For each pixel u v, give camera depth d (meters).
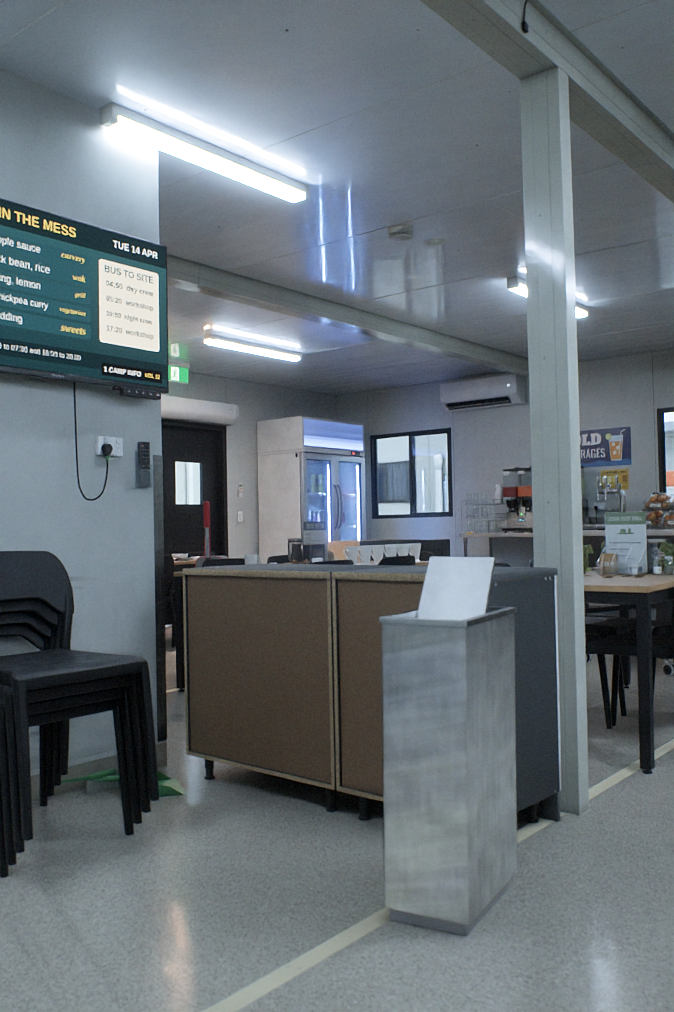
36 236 3.263
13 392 3.273
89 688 2.746
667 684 5.411
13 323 3.180
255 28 3.047
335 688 3.042
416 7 2.941
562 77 3.098
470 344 8.400
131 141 3.730
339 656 3.047
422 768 2.188
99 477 3.557
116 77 3.355
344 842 2.809
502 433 10.082
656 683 5.455
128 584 3.650
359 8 2.941
